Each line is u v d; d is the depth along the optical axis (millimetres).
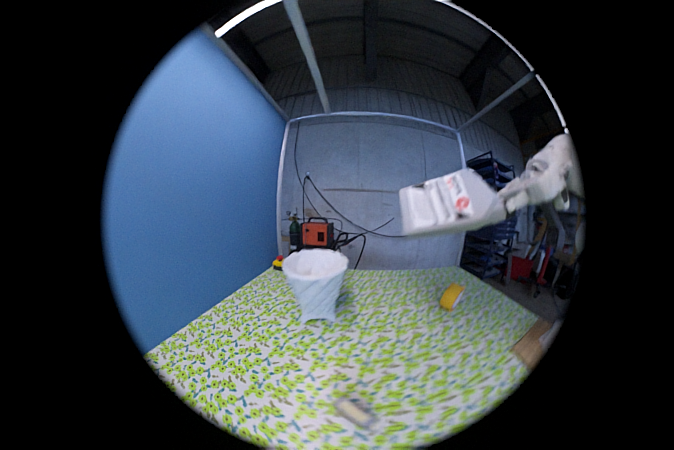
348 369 149
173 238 135
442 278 498
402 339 220
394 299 406
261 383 76
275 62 1194
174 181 129
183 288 137
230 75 146
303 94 1463
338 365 160
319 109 1492
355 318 322
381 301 403
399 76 1260
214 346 103
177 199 146
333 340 235
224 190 321
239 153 356
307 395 79
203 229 242
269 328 237
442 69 996
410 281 525
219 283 278
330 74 1385
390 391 84
